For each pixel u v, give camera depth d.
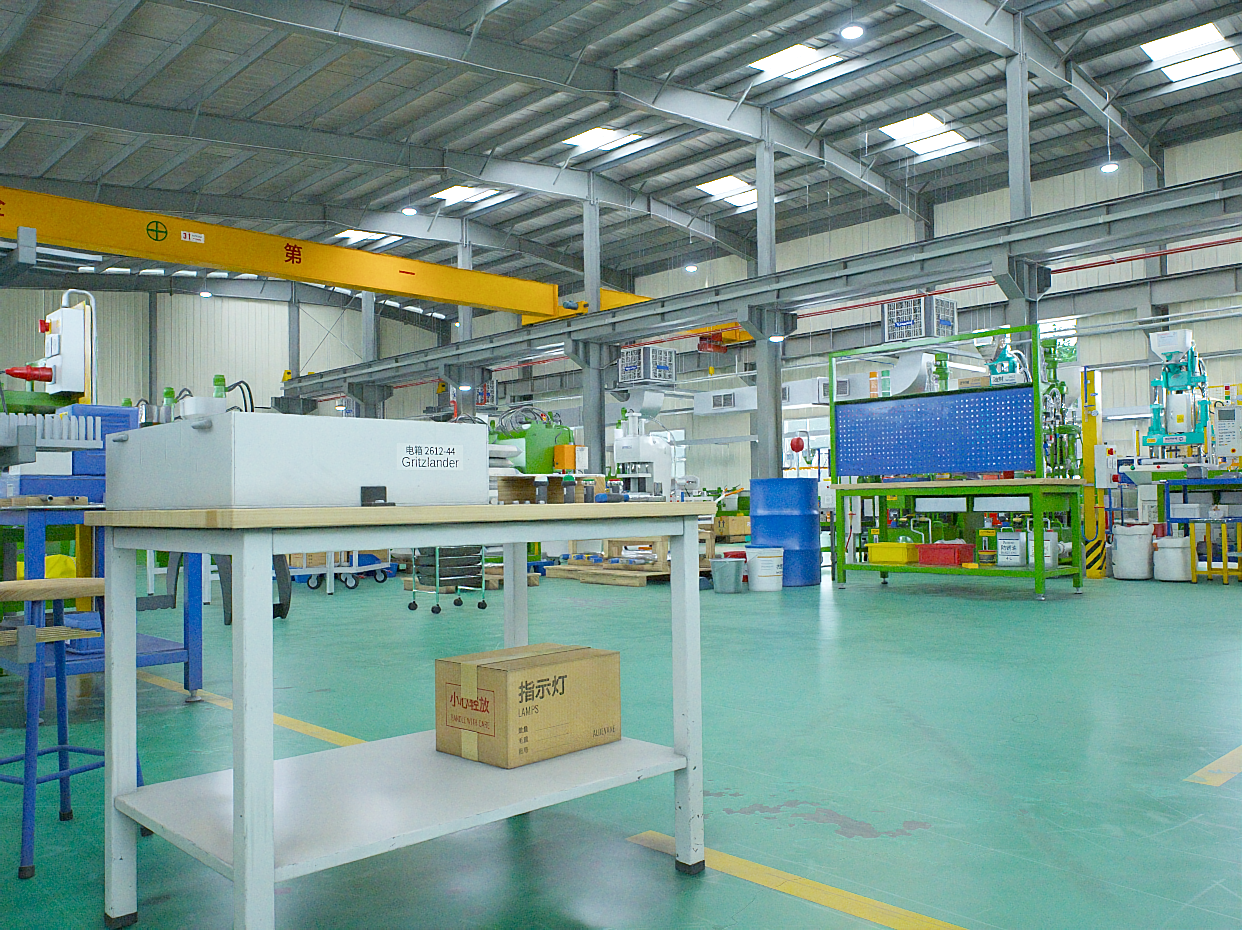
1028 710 3.318
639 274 31.373
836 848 2.035
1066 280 21.897
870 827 2.161
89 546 4.501
